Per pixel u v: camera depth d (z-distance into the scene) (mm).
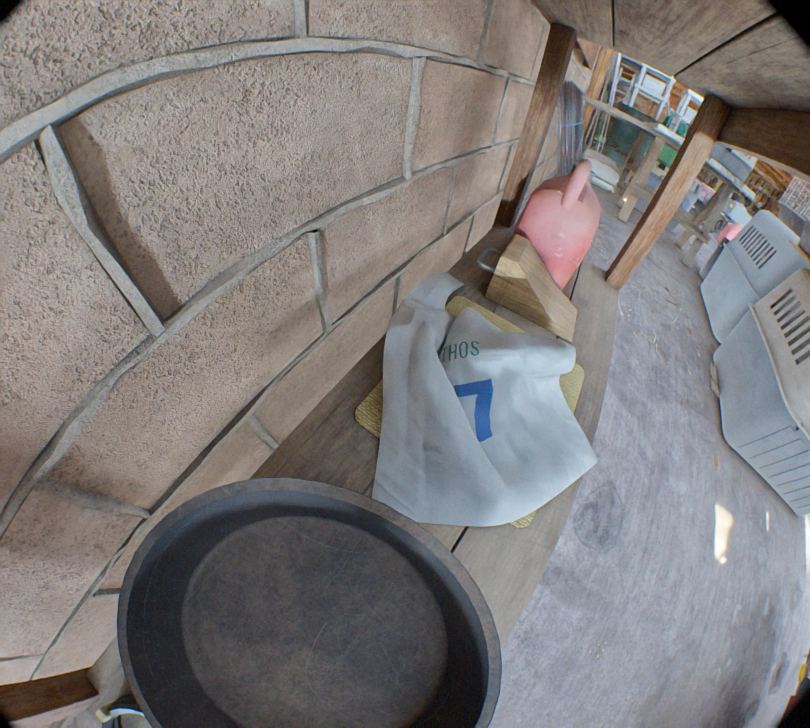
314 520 287
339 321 499
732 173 815
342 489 234
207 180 179
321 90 200
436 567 223
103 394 179
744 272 808
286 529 280
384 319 669
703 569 450
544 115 412
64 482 160
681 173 315
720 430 718
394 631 229
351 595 248
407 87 275
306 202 287
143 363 213
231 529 261
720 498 570
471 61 313
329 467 327
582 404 398
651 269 1276
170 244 185
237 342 317
